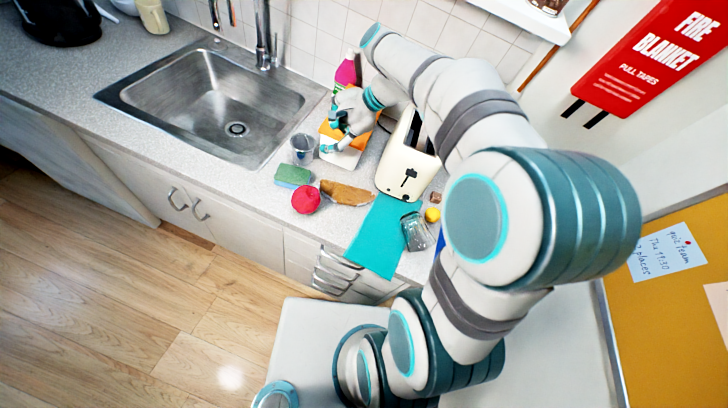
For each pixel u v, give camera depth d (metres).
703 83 0.660
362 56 0.901
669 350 0.561
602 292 0.743
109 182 1.033
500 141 0.189
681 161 0.716
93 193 1.244
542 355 0.854
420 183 0.741
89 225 1.361
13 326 1.092
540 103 0.828
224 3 0.928
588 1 0.620
